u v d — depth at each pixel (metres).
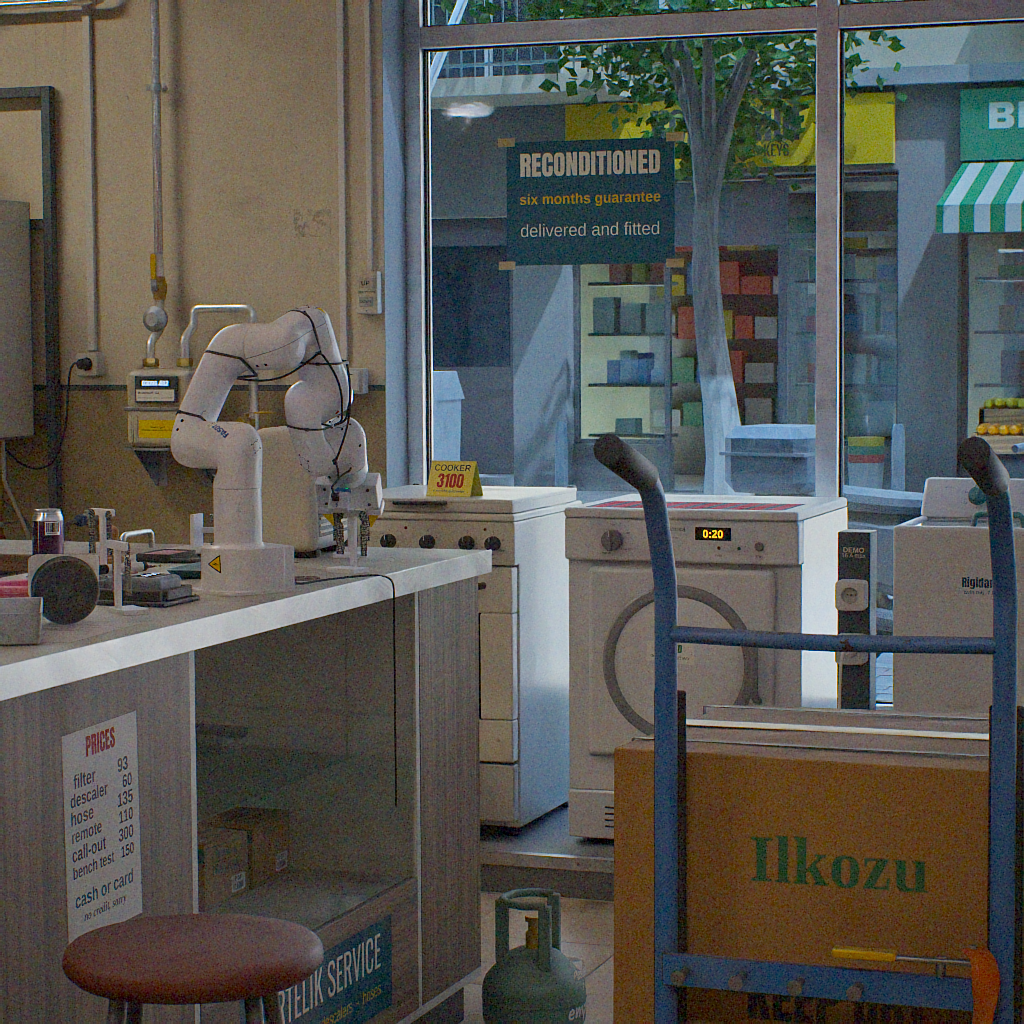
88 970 2.958
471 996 5.093
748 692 5.909
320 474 4.270
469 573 4.739
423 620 4.595
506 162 6.976
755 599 5.893
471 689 4.839
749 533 5.892
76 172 7.233
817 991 2.844
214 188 7.082
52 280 7.241
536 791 6.298
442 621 4.686
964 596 5.747
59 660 3.298
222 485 4.040
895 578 5.802
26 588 3.889
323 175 6.962
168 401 6.973
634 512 5.985
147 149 7.147
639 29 6.781
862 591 5.815
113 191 7.195
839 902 2.894
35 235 7.295
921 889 2.859
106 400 7.252
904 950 2.870
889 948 2.876
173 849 3.674
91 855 3.443
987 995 2.740
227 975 2.925
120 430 7.243
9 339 7.151
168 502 7.205
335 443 4.261
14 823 3.251
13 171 7.306
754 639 2.832
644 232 6.851
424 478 7.100
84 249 7.242
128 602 3.863
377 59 6.880
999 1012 2.781
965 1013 2.849
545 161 6.936
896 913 2.871
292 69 6.971
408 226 7.055
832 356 6.657
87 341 7.260
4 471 7.177
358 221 6.934
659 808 2.905
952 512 6.087
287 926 3.137
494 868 6.043
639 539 5.989
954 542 5.746
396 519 6.216
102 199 7.210
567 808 6.597
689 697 5.963
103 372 7.242
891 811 2.868
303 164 6.980
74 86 7.215
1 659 3.235
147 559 4.629
